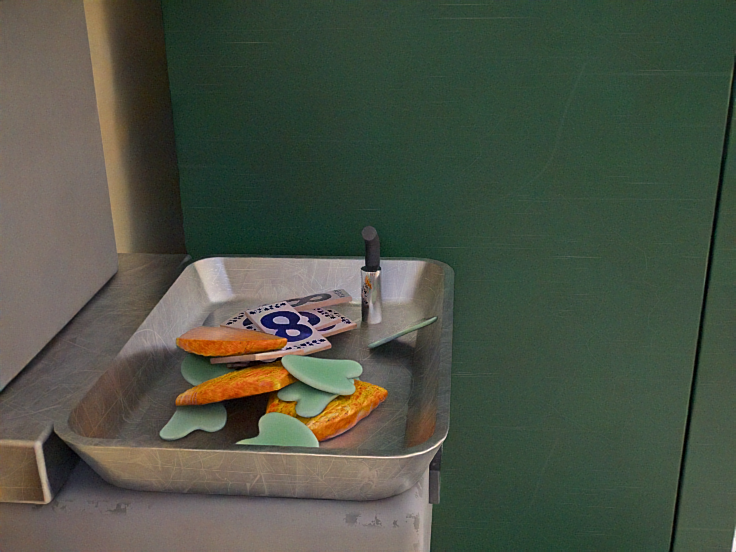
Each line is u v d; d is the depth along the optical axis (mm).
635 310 1212
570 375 1259
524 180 1159
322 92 1141
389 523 762
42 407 810
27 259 873
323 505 776
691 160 1129
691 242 1169
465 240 1198
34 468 765
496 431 1305
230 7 1112
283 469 750
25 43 860
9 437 764
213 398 861
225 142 1179
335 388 867
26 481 771
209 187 1205
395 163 1167
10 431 773
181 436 852
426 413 841
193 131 1177
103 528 789
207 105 1162
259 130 1168
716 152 1122
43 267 907
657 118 1113
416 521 766
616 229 1172
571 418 1285
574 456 1308
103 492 798
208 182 1202
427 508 865
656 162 1134
